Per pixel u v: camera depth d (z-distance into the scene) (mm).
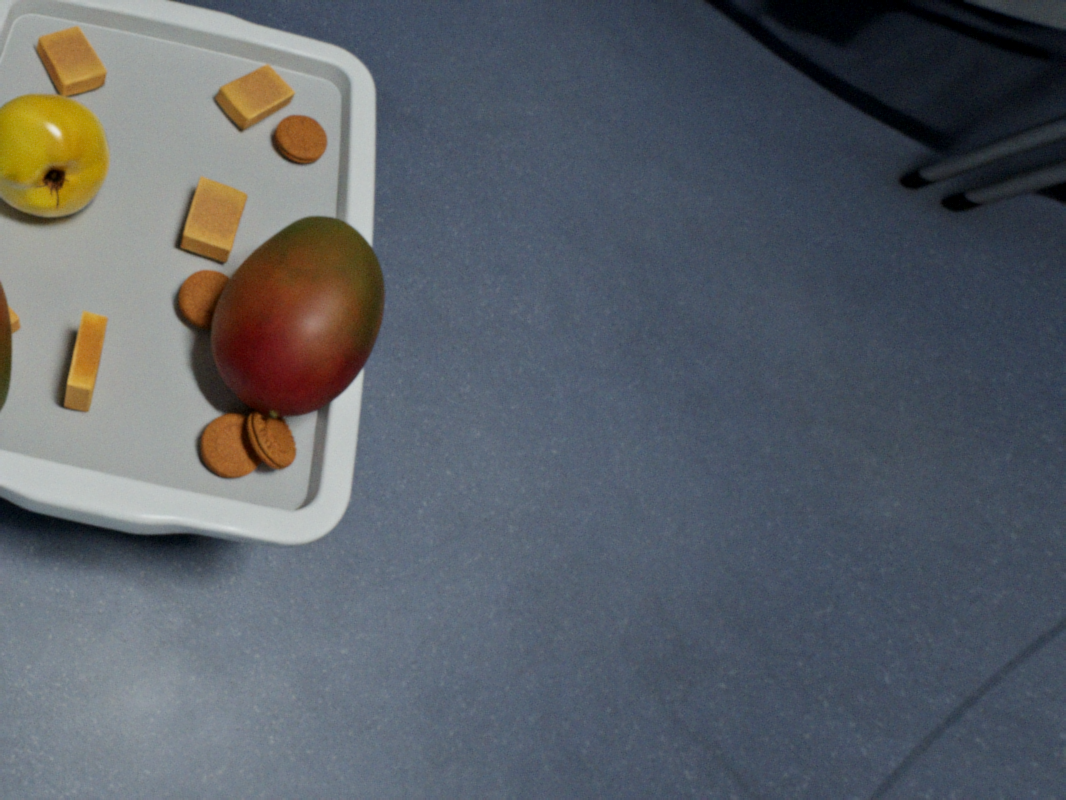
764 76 1093
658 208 965
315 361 536
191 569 764
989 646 749
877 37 1138
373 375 849
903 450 835
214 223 650
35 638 733
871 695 720
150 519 553
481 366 858
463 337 871
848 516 797
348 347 538
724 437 832
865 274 941
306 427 607
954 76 1101
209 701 714
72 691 715
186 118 719
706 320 898
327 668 727
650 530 783
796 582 762
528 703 707
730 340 887
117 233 672
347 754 691
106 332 638
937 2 1172
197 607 750
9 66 727
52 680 718
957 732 714
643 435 830
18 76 724
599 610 746
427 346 865
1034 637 756
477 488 802
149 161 701
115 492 559
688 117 1042
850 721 709
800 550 777
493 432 827
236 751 694
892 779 692
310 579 762
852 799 682
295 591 758
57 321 639
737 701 709
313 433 605
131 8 731
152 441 602
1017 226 981
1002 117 1065
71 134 596
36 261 657
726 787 676
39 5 743
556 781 674
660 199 972
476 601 753
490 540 779
